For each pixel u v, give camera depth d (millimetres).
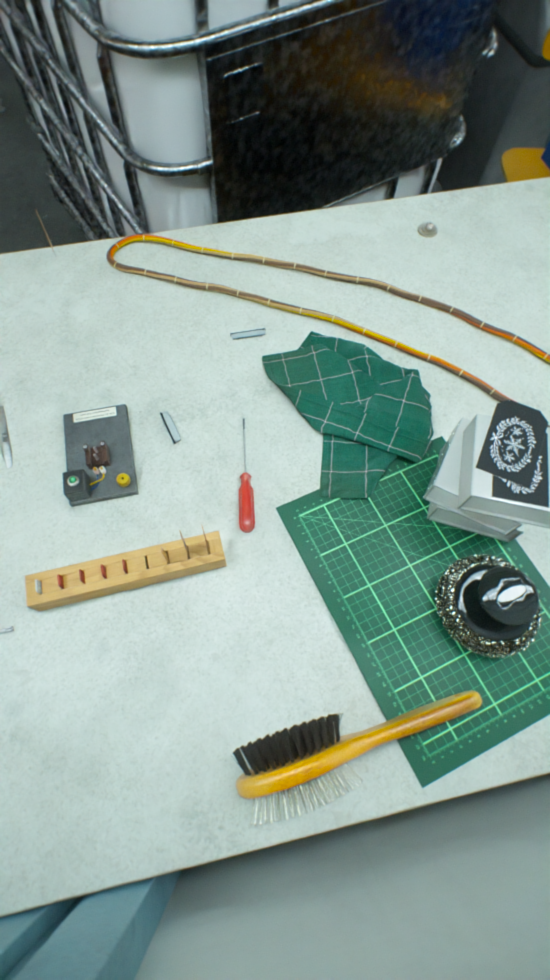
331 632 504
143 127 1006
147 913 388
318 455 587
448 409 615
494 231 744
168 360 641
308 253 722
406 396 593
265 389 624
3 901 413
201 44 854
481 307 683
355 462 579
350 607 511
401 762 458
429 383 630
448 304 684
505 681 483
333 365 632
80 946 321
